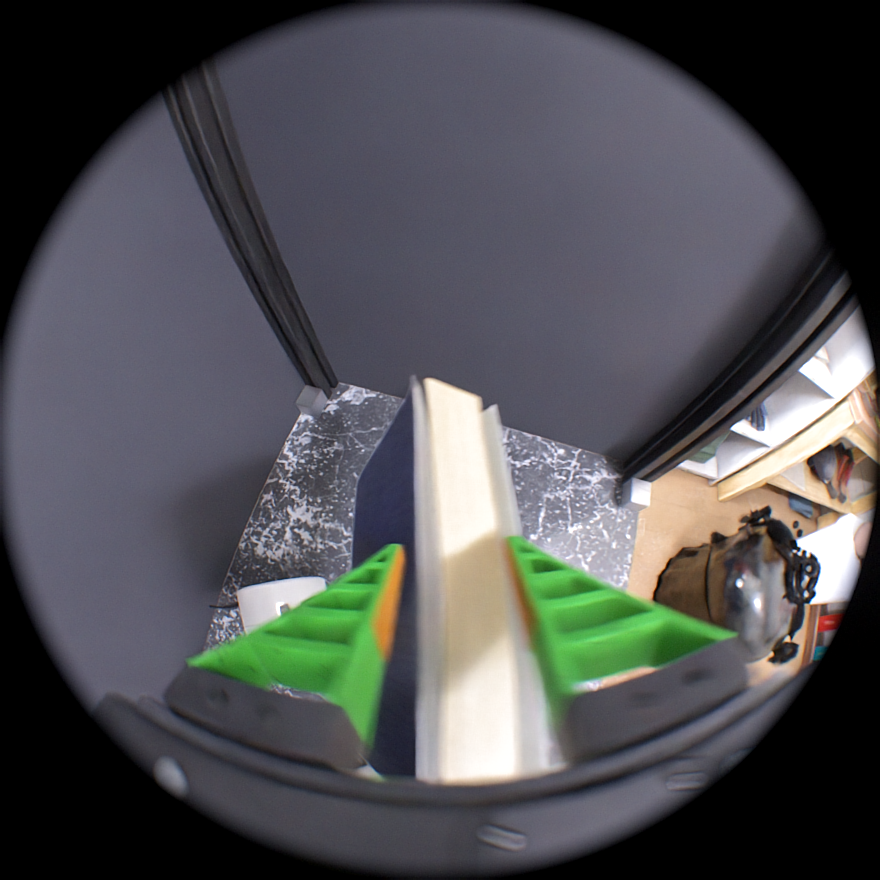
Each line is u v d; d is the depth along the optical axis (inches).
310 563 16.84
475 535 4.48
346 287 13.55
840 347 15.40
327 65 4.39
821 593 20.61
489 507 4.92
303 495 18.68
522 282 10.57
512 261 9.92
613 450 18.10
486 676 3.28
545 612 2.53
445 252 10.47
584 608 2.58
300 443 20.25
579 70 3.46
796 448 25.46
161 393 9.91
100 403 7.04
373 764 3.45
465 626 3.58
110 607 7.58
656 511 43.62
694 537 40.93
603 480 18.39
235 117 5.87
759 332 7.11
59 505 5.52
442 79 4.72
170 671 10.81
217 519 14.98
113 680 6.62
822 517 35.43
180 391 10.92
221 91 4.61
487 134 6.07
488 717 2.93
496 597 4.05
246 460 16.68
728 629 21.92
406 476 5.30
